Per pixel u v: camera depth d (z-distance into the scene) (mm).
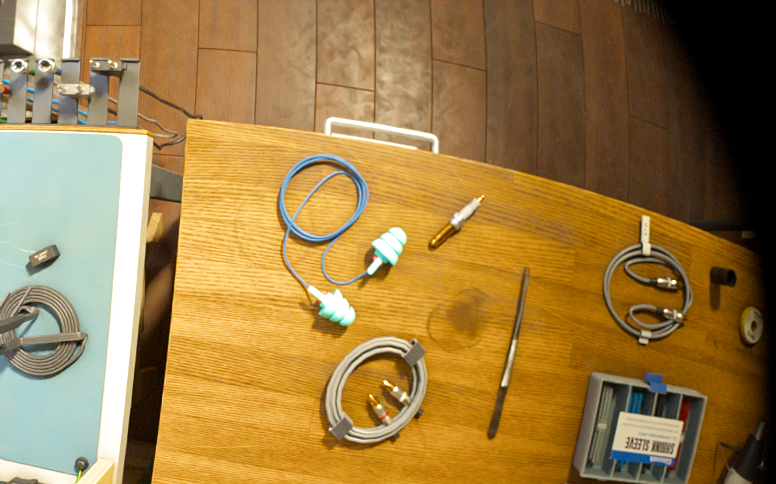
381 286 582
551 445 533
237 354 658
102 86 646
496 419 554
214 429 686
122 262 684
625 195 919
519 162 1024
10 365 762
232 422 676
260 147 598
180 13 1240
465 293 546
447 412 579
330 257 597
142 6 1267
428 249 553
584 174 958
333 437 636
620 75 847
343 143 563
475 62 1009
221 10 1204
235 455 683
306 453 651
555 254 493
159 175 764
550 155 986
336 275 598
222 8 1201
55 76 1239
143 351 1463
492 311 537
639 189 897
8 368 763
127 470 1384
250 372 657
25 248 721
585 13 844
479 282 537
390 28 1068
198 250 649
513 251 514
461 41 1009
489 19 963
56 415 753
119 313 698
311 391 635
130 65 629
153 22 1268
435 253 551
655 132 838
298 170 588
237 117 1256
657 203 880
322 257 598
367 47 1102
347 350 611
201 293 658
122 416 724
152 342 1450
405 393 585
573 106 929
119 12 1290
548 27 902
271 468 670
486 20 967
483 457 570
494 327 539
